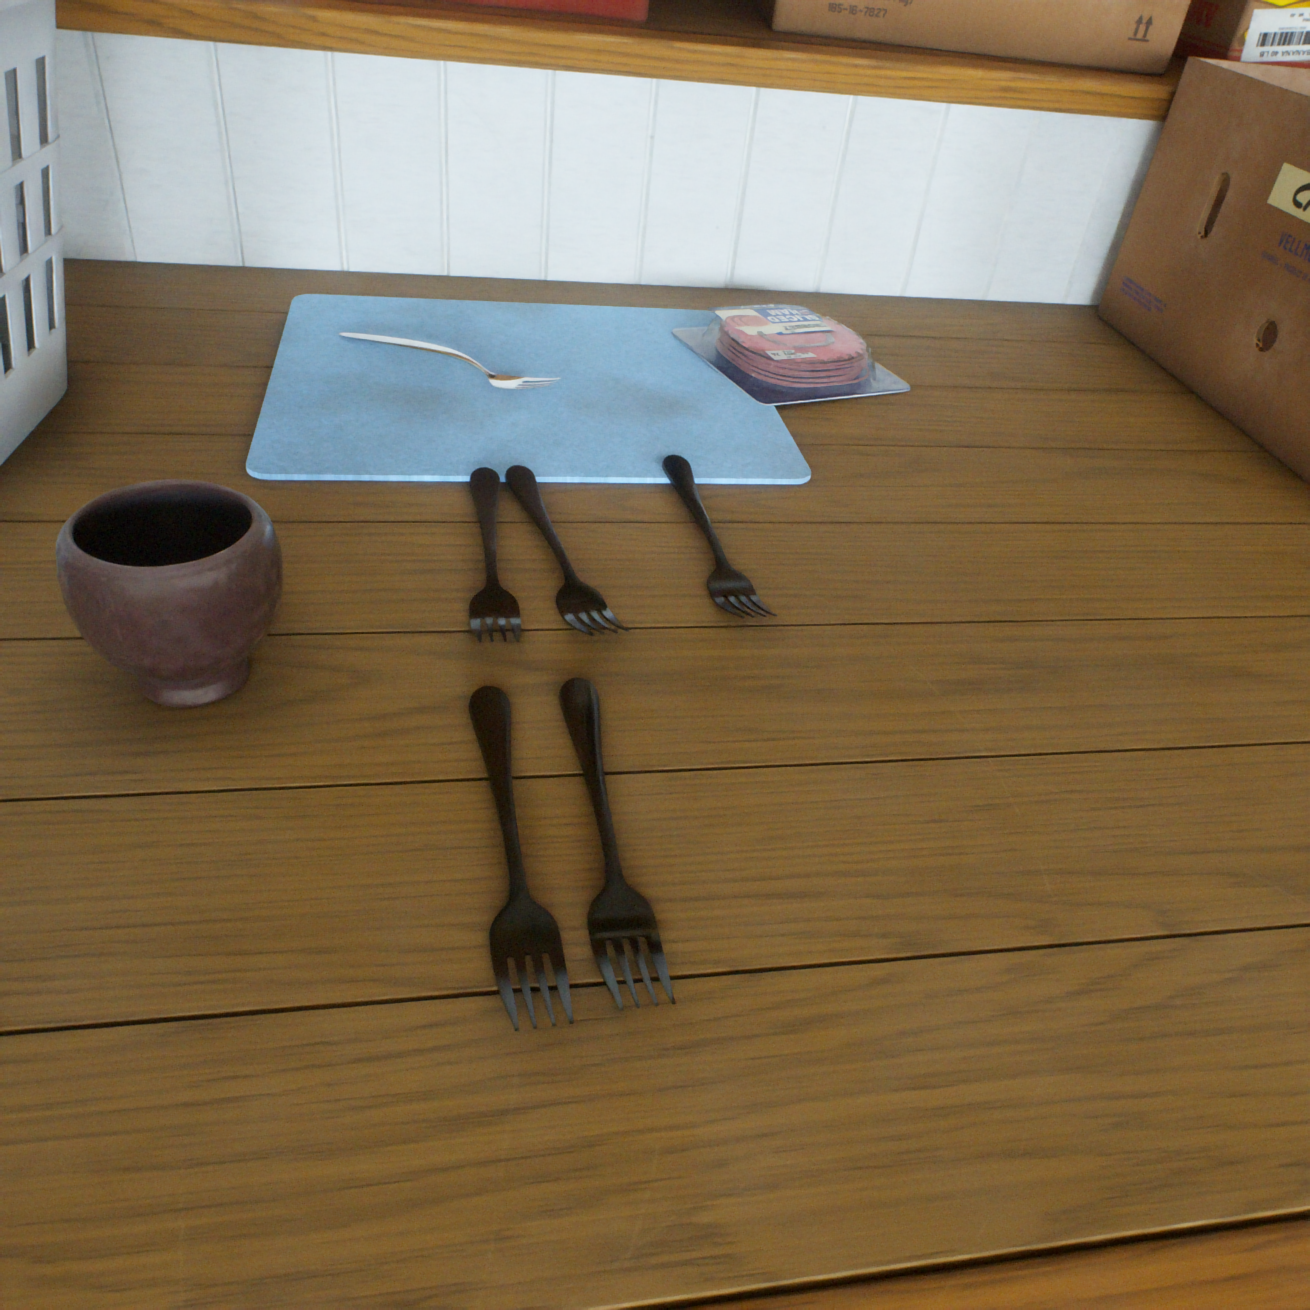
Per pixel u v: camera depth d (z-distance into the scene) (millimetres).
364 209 939
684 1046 378
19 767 451
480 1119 349
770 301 1018
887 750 516
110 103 858
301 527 620
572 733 499
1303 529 750
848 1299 317
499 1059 367
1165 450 836
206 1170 328
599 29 886
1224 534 731
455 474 680
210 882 413
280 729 485
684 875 441
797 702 538
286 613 554
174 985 377
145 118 869
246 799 449
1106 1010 409
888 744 520
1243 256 871
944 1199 344
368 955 395
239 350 806
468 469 687
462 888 424
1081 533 711
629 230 988
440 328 870
